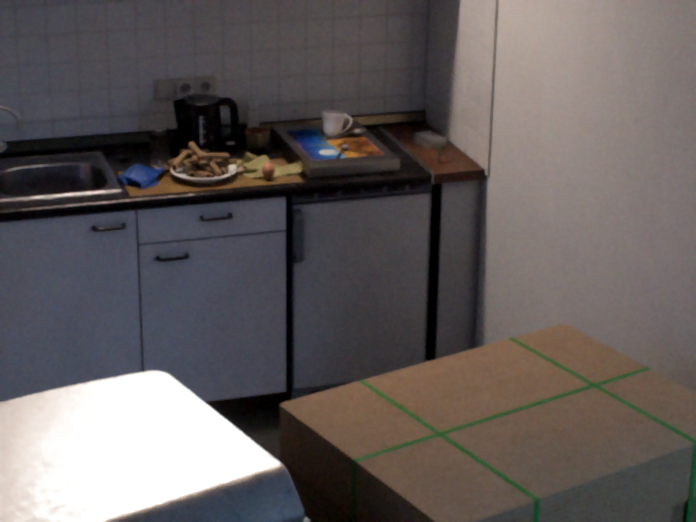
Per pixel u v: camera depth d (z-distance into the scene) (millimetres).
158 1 5253
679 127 3910
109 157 5250
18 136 5272
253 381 5228
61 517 2837
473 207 5266
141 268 4955
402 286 5295
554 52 4587
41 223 4798
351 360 5339
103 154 5268
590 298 4514
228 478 2979
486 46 5072
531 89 4775
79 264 4885
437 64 5535
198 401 3285
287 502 2991
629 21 4113
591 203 4445
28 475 2980
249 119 5391
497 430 3471
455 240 5291
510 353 3858
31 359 4951
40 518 2832
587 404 3599
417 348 5403
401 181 5112
